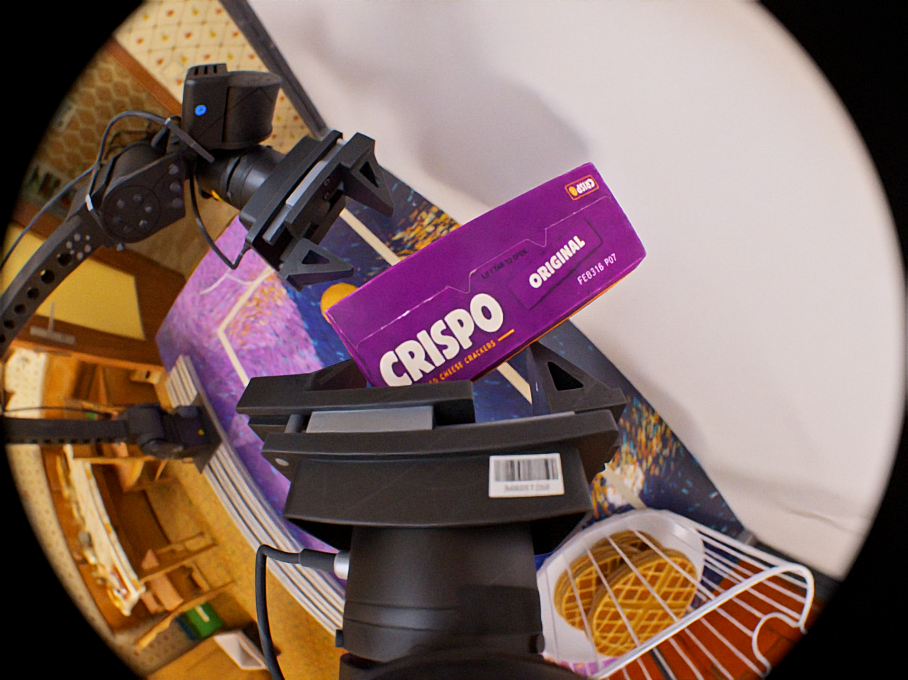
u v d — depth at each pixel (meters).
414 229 0.545
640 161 0.151
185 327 0.600
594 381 0.113
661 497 0.406
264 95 0.129
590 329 0.440
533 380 0.135
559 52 0.121
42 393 0.650
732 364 0.200
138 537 1.028
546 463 0.069
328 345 0.529
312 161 0.168
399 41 0.195
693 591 0.237
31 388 0.560
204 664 0.670
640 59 0.088
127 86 0.816
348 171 0.180
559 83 0.144
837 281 0.065
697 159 0.113
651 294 0.251
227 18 0.527
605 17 0.078
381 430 0.082
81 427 0.204
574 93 0.144
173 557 1.084
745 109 0.064
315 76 0.379
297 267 0.186
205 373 0.565
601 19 0.081
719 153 0.097
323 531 0.082
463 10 0.126
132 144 0.104
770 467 0.206
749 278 0.134
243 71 0.125
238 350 0.559
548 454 0.071
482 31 0.139
